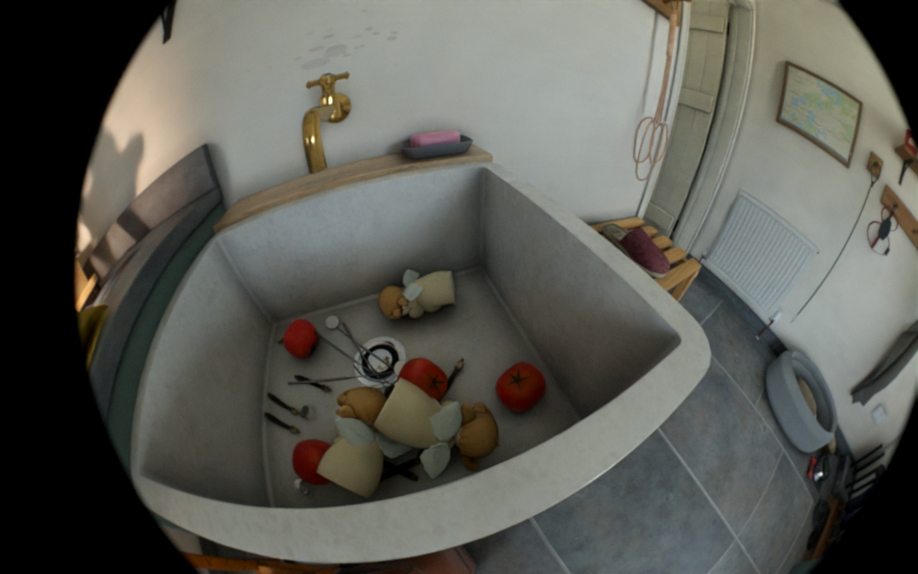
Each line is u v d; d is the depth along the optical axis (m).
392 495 0.184
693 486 0.514
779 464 0.406
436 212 0.381
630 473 0.616
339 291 0.376
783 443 0.481
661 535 0.391
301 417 0.228
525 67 0.390
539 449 0.088
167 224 0.124
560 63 0.406
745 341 1.044
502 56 0.358
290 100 0.239
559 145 0.552
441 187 0.358
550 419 0.279
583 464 0.082
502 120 0.454
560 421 0.277
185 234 0.140
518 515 0.065
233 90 0.153
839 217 0.416
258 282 0.278
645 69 0.476
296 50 0.185
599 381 0.231
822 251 0.574
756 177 0.915
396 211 0.347
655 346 0.159
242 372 0.199
